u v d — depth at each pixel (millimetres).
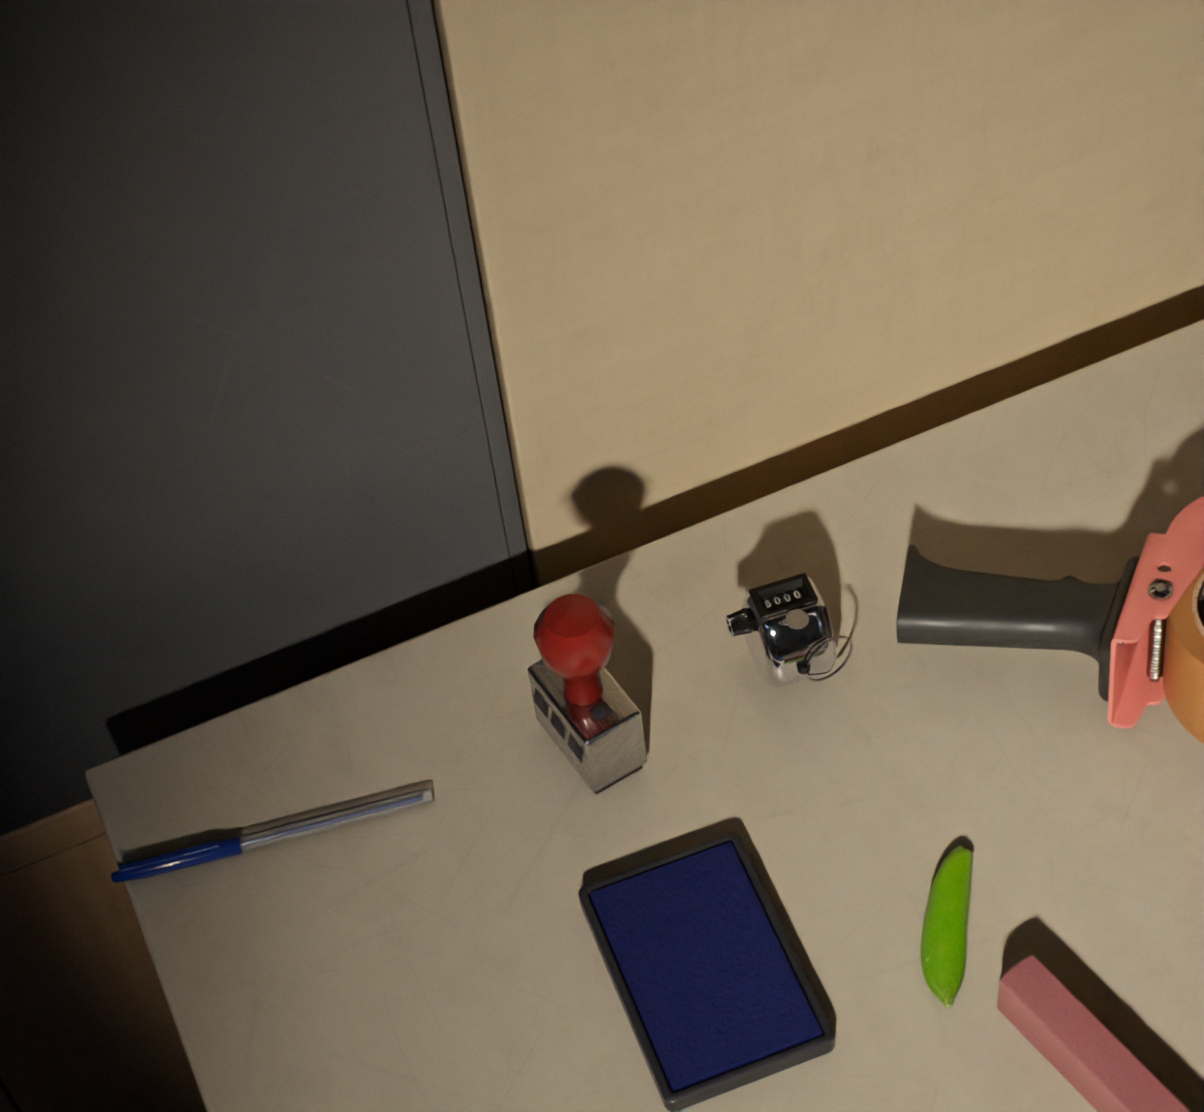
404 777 1043
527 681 1072
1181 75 1122
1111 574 1085
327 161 939
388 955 985
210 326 975
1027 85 1079
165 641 1106
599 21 941
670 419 1142
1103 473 1125
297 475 1063
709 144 1018
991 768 1021
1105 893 977
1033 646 1028
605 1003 962
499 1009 964
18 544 1018
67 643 1077
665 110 992
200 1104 1427
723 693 1059
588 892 984
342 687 1078
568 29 937
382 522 1112
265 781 1047
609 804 1025
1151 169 1164
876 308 1149
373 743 1056
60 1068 1331
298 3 878
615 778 1024
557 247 1023
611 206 1019
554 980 971
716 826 1013
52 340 944
